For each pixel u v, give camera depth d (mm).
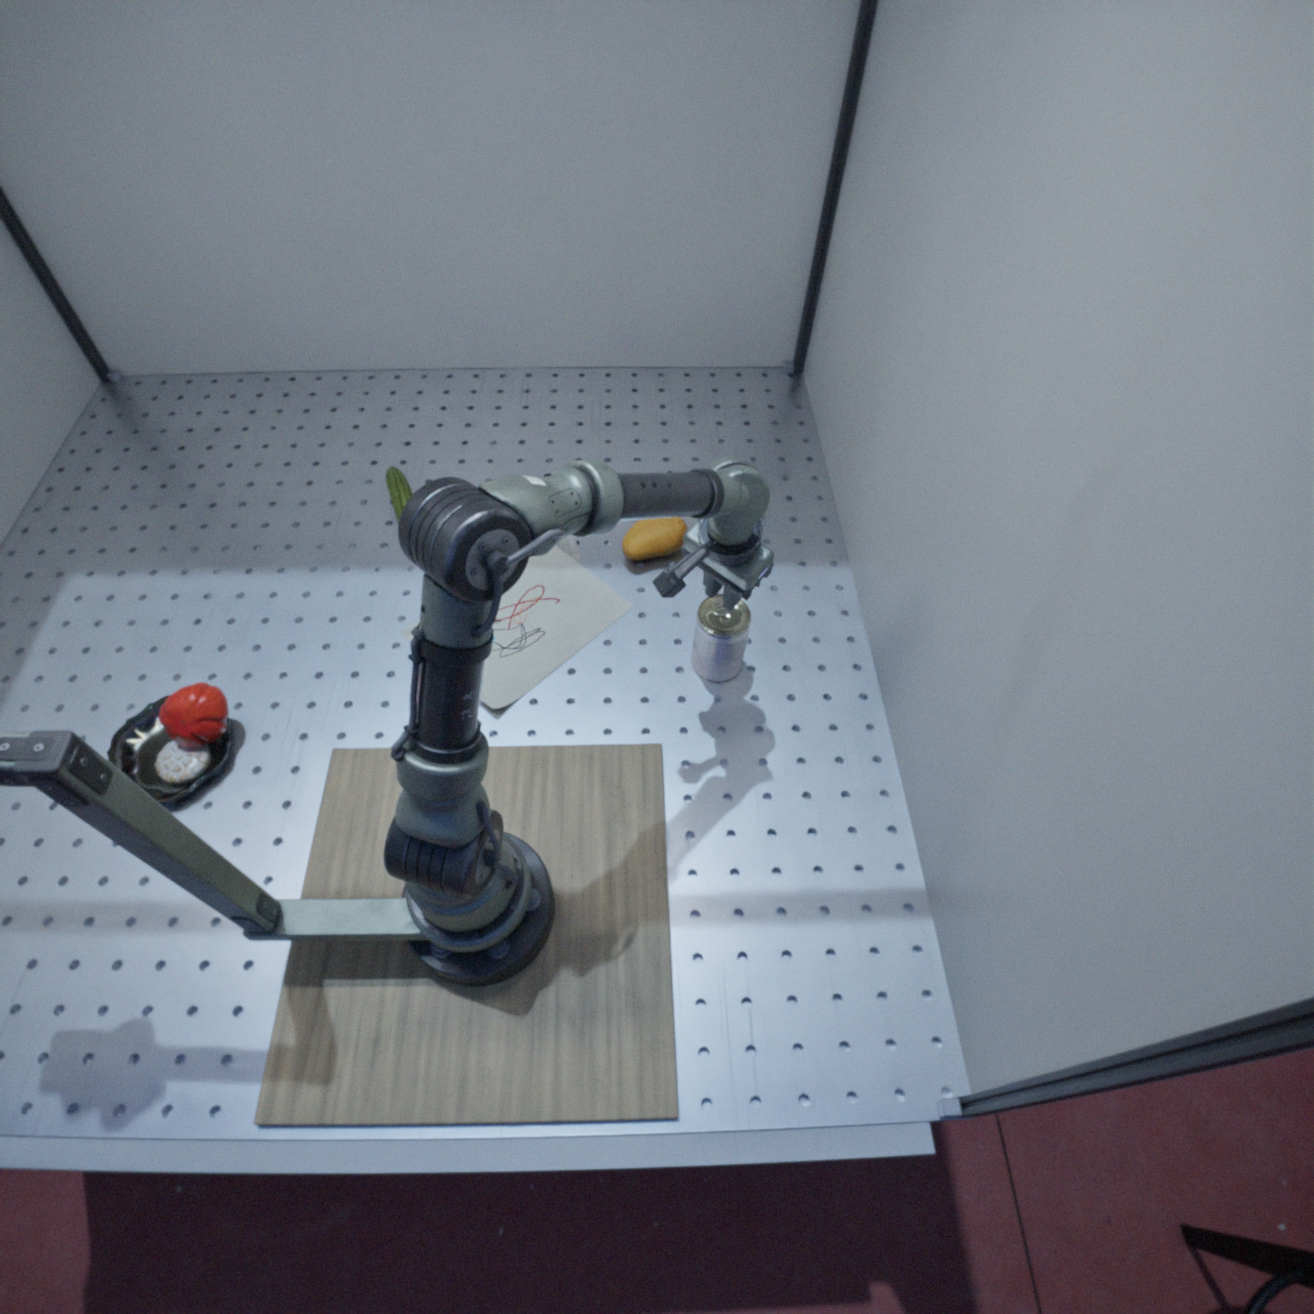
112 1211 1292
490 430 1401
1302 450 393
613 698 1077
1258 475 424
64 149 1143
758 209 1271
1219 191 442
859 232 1138
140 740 1022
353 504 1287
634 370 1512
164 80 1077
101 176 1180
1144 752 528
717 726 1055
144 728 1028
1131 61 513
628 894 909
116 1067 797
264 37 1042
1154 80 492
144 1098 781
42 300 1308
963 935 823
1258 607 426
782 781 1009
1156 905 515
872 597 1120
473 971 812
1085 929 598
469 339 1455
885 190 1021
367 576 1197
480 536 520
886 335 1036
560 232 1293
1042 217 639
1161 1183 1346
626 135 1171
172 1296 1227
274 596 1183
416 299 1384
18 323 1253
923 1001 855
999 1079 738
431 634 568
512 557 534
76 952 864
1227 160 434
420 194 1233
